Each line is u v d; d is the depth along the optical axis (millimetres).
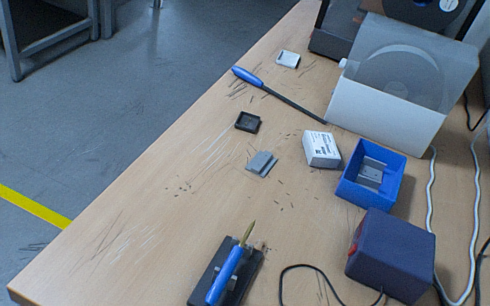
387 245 659
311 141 904
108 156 1913
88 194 1725
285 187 824
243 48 2983
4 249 1470
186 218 720
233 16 3381
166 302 598
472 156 1032
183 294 612
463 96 1274
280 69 1190
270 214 763
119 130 2064
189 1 3447
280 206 783
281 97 1060
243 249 657
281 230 739
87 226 671
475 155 1026
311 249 719
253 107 1018
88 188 1749
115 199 723
